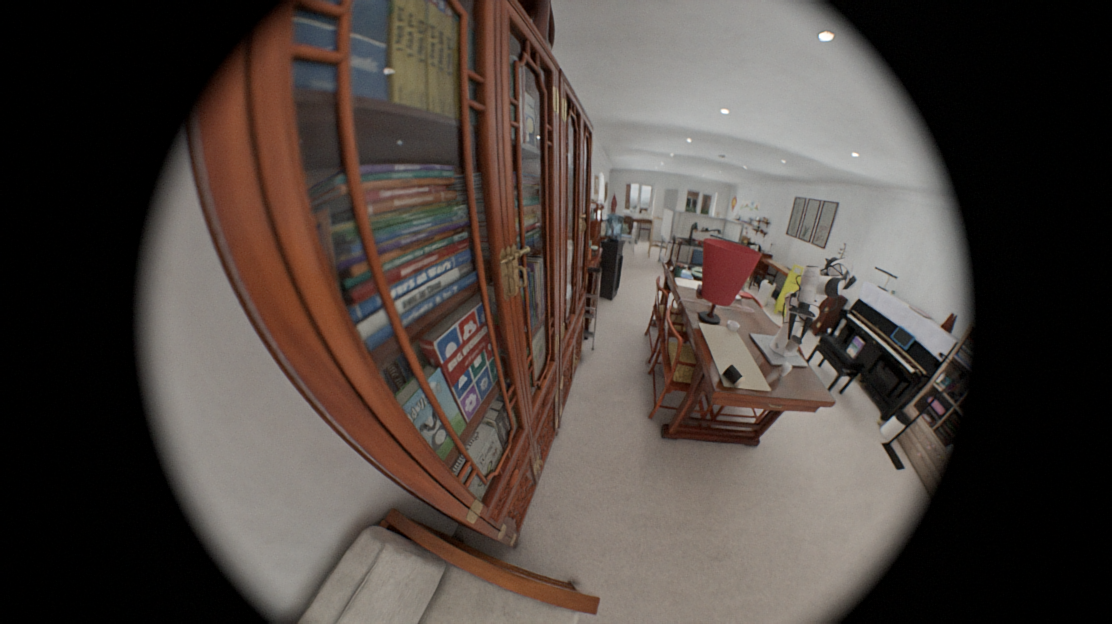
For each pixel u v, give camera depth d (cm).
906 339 90.9
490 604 46.4
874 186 127.5
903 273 107.7
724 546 79.2
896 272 118.3
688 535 90.5
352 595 23.2
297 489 29.6
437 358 40.2
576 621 42.8
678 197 722.3
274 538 19.4
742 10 31.1
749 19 34.1
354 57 11.6
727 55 63.6
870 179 118.3
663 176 700.9
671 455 139.7
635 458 141.2
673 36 62.2
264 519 19.2
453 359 44.4
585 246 162.2
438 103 25.1
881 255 140.4
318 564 27.0
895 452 71.3
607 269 332.6
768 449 126.8
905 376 88.8
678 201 729.8
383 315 27.9
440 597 45.6
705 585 63.4
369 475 52.5
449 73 24.4
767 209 434.8
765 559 64.0
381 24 11.5
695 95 122.1
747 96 97.7
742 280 116.0
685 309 162.6
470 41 24.2
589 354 243.7
